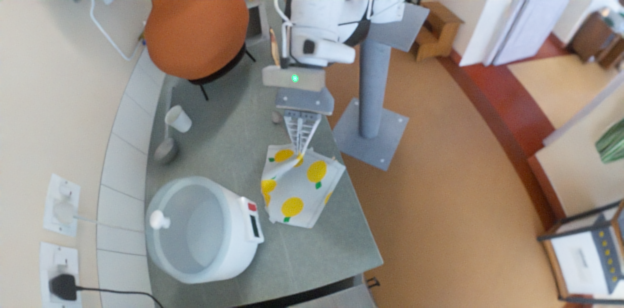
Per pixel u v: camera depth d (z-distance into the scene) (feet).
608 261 1.907
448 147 4.649
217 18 1.161
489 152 4.576
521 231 3.715
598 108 2.273
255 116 1.657
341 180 1.412
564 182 3.430
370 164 4.502
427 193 4.200
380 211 4.067
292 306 1.470
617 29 4.541
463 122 4.949
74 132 0.693
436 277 3.464
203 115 1.690
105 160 0.968
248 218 1.075
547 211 3.849
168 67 1.182
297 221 1.259
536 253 3.455
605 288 1.784
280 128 1.599
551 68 6.195
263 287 1.104
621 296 1.662
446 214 3.994
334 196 1.365
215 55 1.326
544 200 3.975
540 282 3.148
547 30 5.156
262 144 1.540
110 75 1.093
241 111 1.687
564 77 6.021
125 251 0.921
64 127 0.602
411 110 5.104
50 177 0.449
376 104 3.650
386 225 3.945
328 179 1.394
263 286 1.107
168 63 1.146
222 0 1.149
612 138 2.024
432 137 4.767
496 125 4.914
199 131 1.613
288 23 0.878
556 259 3.112
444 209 4.041
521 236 3.666
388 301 3.311
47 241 0.328
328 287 2.055
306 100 1.141
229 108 1.709
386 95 5.316
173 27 0.989
